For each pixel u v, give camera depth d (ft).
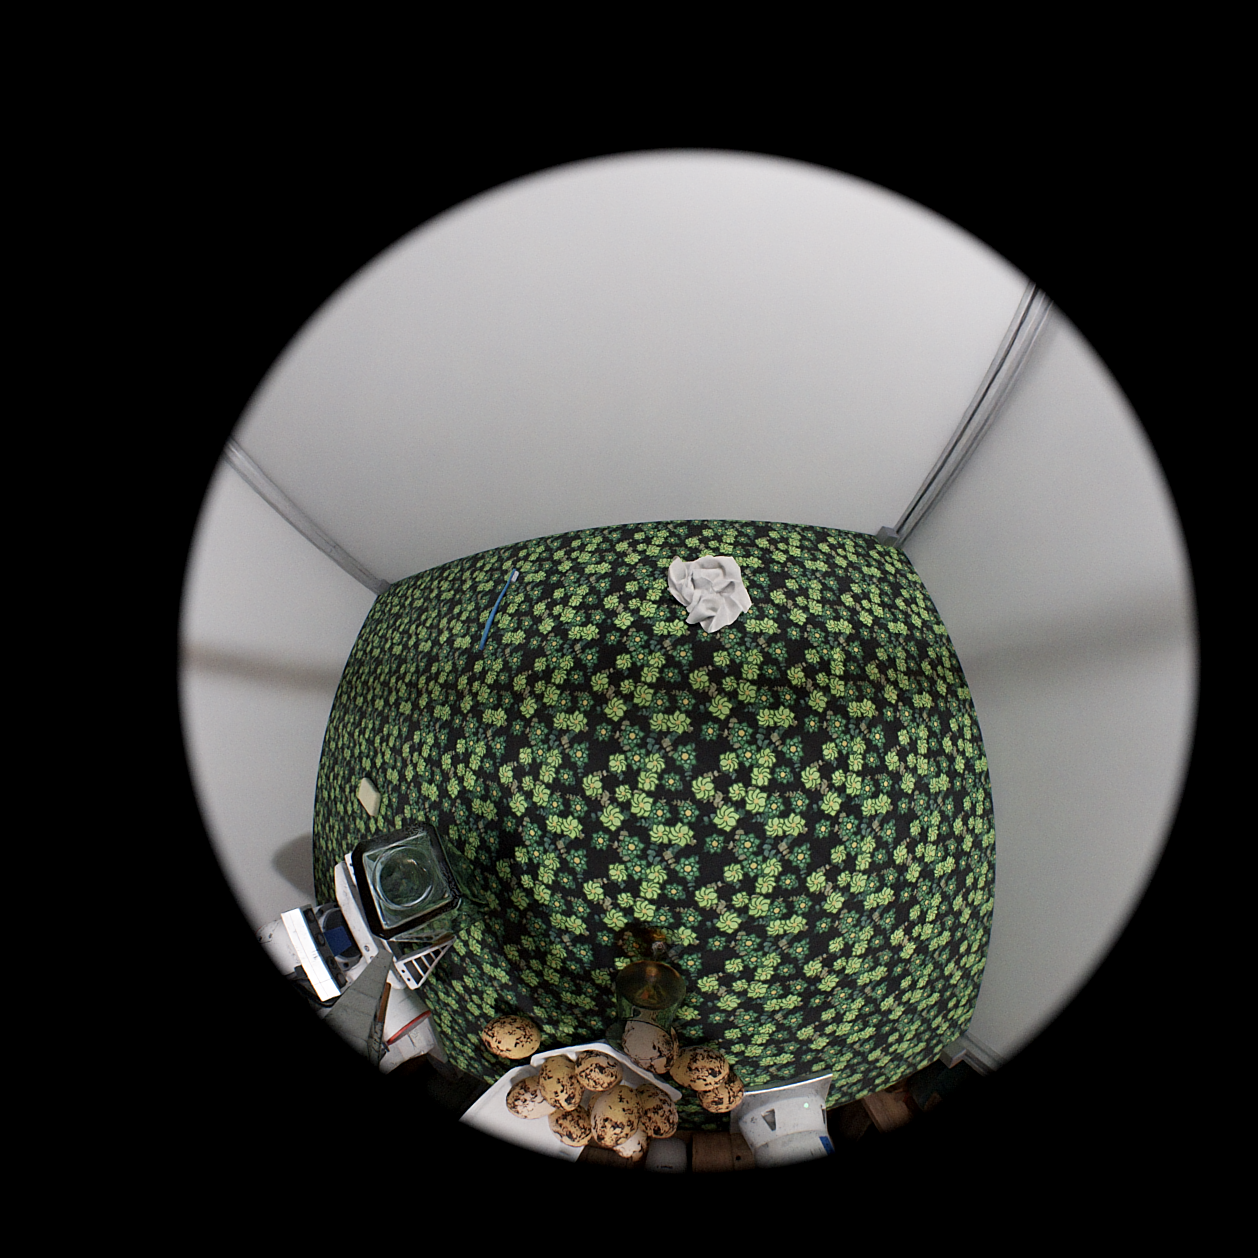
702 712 1.053
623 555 1.462
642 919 0.688
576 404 0.815
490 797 0.877
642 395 0.824
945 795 0.807
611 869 0.780
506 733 1.010
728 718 1.040
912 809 0.808
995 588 0.796
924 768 0.882
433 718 1.028
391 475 0.748
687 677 1.120
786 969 0.552
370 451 0.531
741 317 0.471
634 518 1.568
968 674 1.043
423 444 0.698
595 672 1.137
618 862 0.794
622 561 1.439
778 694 1.077
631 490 1.359
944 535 1.099
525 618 1.286
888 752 0.936
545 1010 0.407
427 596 1.453
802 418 0.901
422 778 0.878
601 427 0.958
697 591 1.211
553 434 0.939
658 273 0.292
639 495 1.399
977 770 0.828
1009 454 0.445
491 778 0.916
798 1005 0.444
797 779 0.921
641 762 0.969
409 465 0.762
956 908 0.519
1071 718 0.358
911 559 1.466
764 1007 0.460
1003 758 0.726
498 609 1.328
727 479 1.307
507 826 0.828
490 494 1.179
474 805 0.853
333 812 0.637
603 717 1.048
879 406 0.726
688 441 1.078
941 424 0.668
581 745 0.996
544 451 1.019
